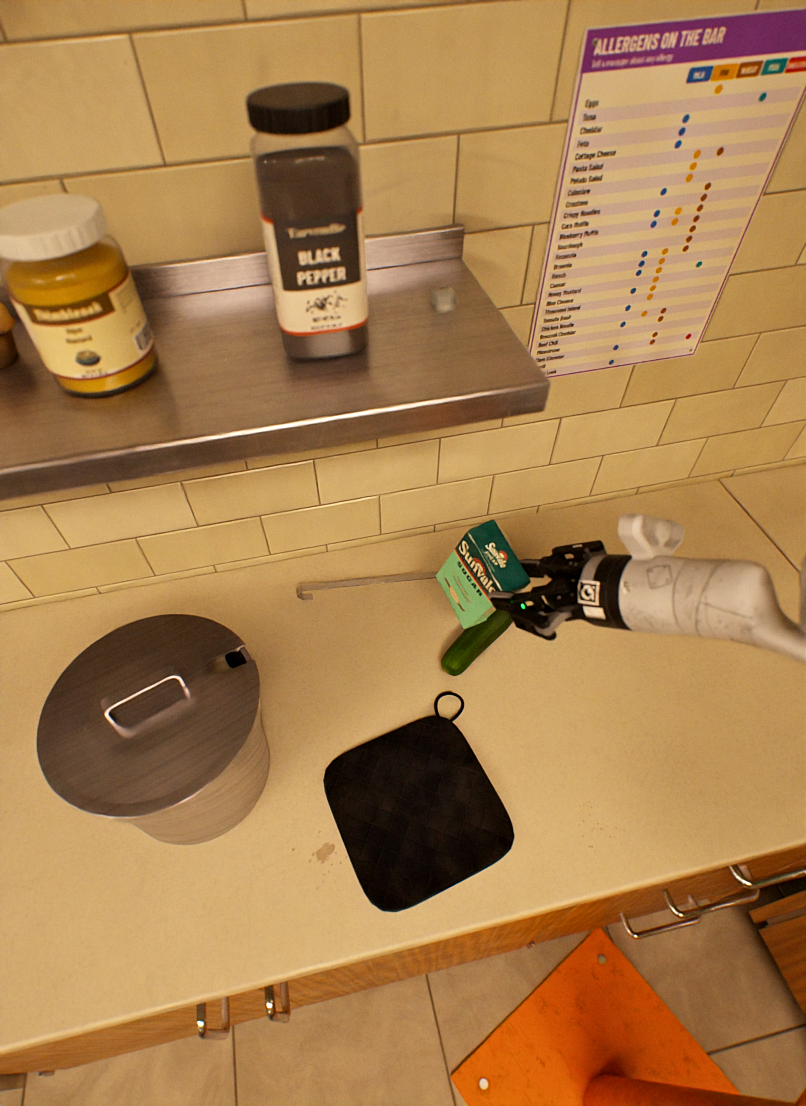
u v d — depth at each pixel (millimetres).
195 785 597
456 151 632
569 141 641
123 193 597
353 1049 1312
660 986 1362
